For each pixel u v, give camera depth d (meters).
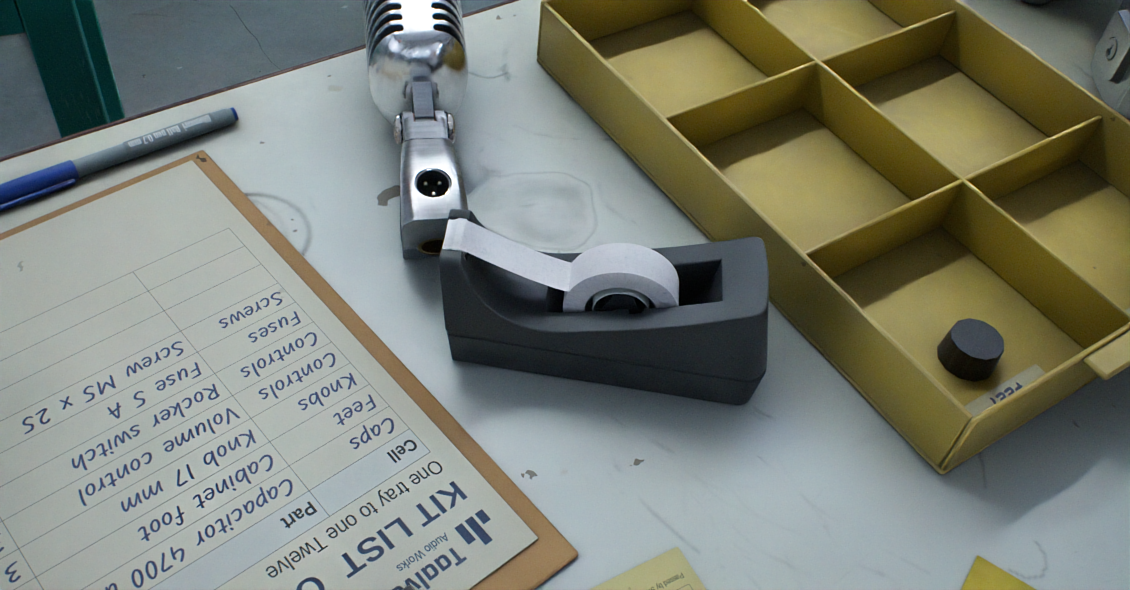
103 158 0.578
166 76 2.036
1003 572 0.471
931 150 0.657
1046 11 0.782
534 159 0.624
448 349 0.525
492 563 0.447
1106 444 0.524
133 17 2.146
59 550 0.433
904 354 0.491
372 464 0.473
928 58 0.721
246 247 0.551
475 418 0.499
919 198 0.573
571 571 0.453
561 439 0.496
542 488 0.478
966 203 0.589
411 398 0.500
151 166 0.590
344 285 0.546
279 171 0.597
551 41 0.659
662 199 0.611
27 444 0.464
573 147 0.634
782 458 0.501
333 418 0.487
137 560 0.434
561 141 0.636
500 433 0.495
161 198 0.568
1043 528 0.489
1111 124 0.635
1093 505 0.500
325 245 0.563
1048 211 0.629
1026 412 0.511
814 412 0.520
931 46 0.711
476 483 0.472
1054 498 0.500
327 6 2.233
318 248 0.561
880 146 0.628
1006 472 0.508
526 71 0.678
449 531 0.455
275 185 0.589
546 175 0.615
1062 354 0.555
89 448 0.465
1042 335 0.563
